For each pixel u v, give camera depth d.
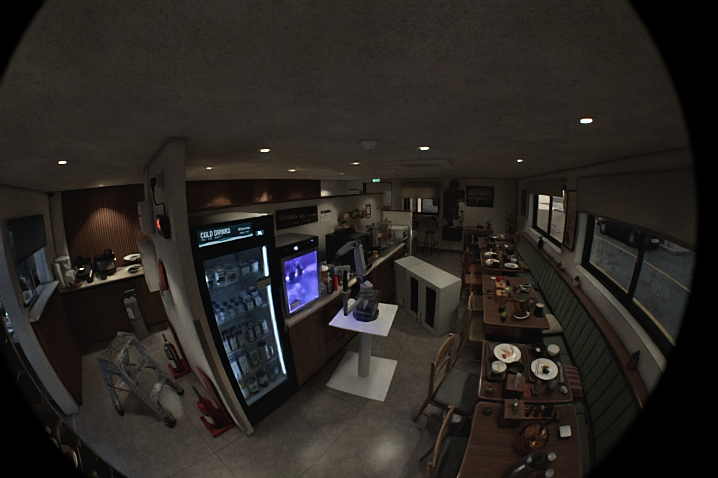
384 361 2.048
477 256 3.977
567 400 0.424
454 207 5.722
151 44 0.217
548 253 2.302
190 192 3.437
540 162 1.571
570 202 1.644
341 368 1.984
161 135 0.739
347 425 1.255
